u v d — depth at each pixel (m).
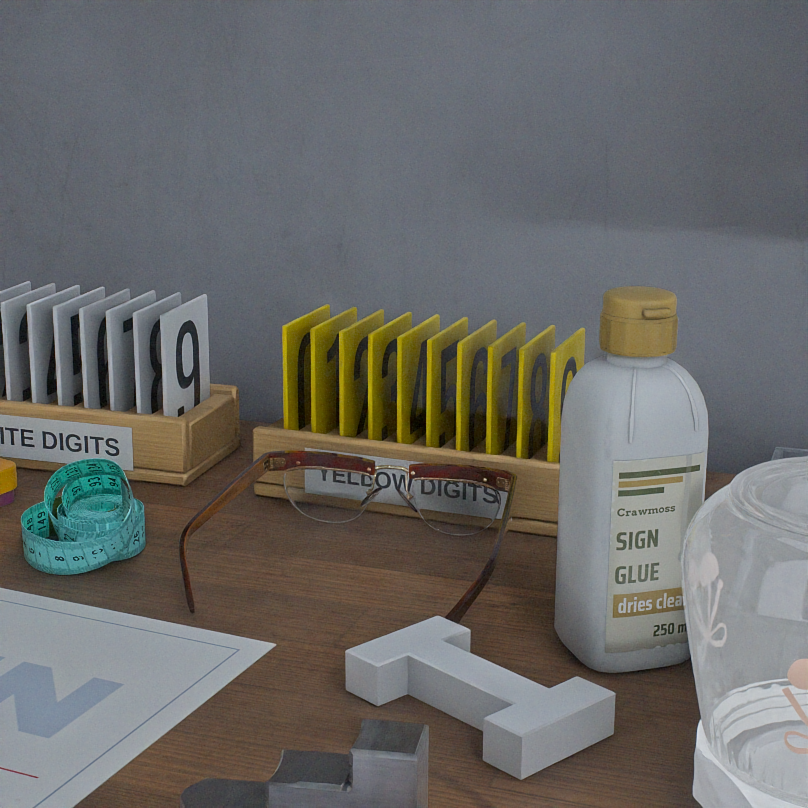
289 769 0.502
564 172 0.932
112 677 0.667
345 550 0.811
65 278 1.065
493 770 0.594
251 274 1.018
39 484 0.908
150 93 1.008
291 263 1.006
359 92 0.961
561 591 0.690
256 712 0.638
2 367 0.955
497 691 0.616
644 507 0.649
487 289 0.967
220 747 0.610
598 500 0.649
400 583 0.769
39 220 1.060
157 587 0.763
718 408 0.938
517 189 0.944
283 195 0.996
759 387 0.926
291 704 0.645
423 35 0.938
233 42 0.980
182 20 0.988
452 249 0.967
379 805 0.489
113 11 1.002
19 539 0.823
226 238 1.017
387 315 0.993
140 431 0.902
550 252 0.947
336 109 0.969
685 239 0.918
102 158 1.032
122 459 0.910
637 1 0.892
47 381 0.940
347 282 0.997
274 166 0.993
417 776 0.485
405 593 0.757
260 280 1.016
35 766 0.595
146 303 0.943
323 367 0.876
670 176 0.911
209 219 1.017
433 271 0.975
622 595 0.657
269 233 1.006
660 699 0.651
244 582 0.769
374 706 0.644
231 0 0.973
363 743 0.490
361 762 0.486
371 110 0.962
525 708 0.602
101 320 0.927
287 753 0.512
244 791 0.513
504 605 0.744
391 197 0.972
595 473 0.648
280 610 0.737
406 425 0.863
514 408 0.873
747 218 0.903
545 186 0.938
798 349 0.913
